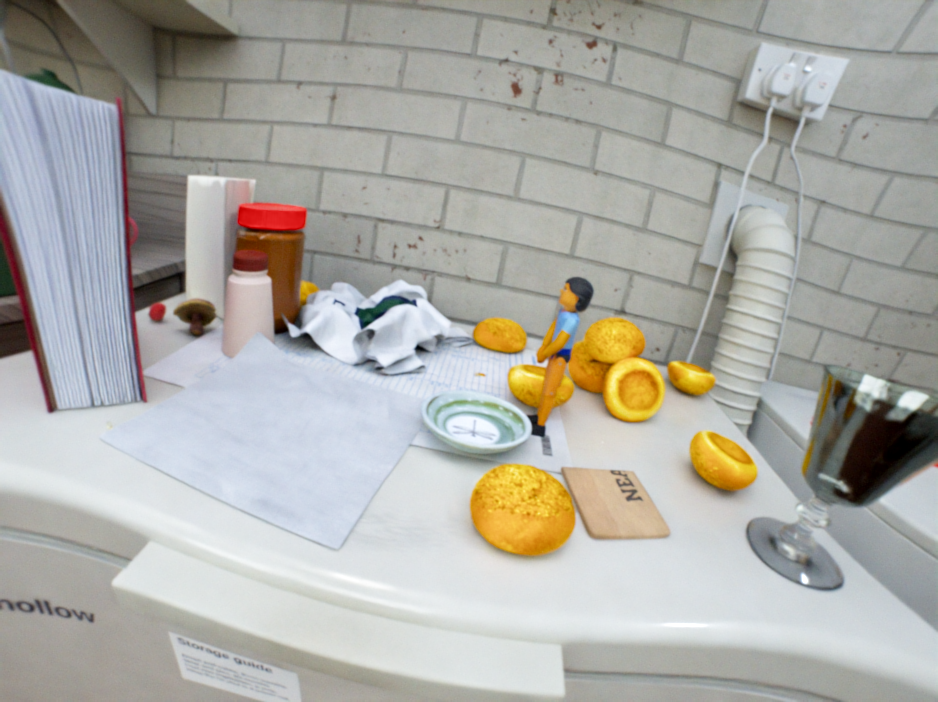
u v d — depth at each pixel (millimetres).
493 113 661
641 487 353
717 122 626
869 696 227
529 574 254
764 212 599
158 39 639
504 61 627
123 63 598
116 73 664
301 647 194
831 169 628
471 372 525
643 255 723
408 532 271
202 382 379
